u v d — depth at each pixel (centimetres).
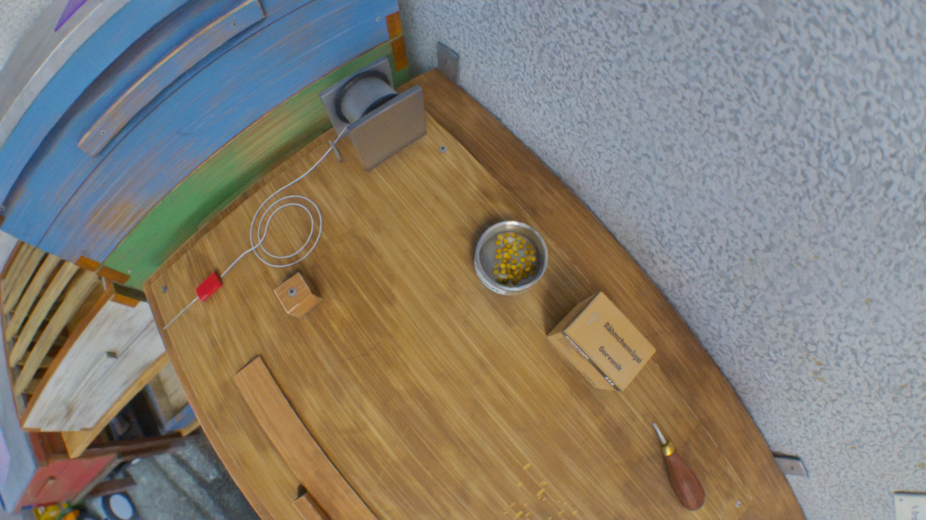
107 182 25.7
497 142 40.4
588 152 32.3
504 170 39.3
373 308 33.0
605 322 26.5
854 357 14.6
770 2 9.8
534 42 27.6
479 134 40.8
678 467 25.9
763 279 21.5
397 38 40.2
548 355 31.6
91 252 28.9
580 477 28.1
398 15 37.2
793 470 24.9
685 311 33.5
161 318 34.2
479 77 38.8
